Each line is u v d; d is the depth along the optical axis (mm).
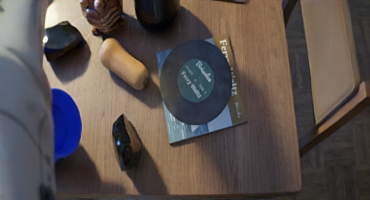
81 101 742
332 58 659
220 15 789
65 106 633
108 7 715
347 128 1424
